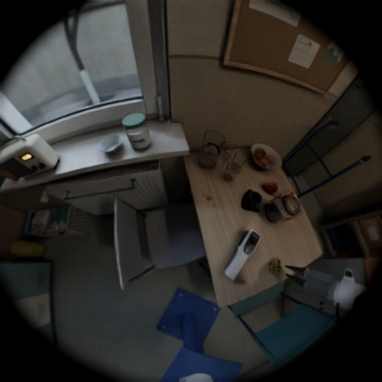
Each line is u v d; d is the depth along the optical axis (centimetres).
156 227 75.6
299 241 45.3
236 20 18.1
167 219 78.5
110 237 109.9
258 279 38.5
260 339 29.1
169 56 27.4
